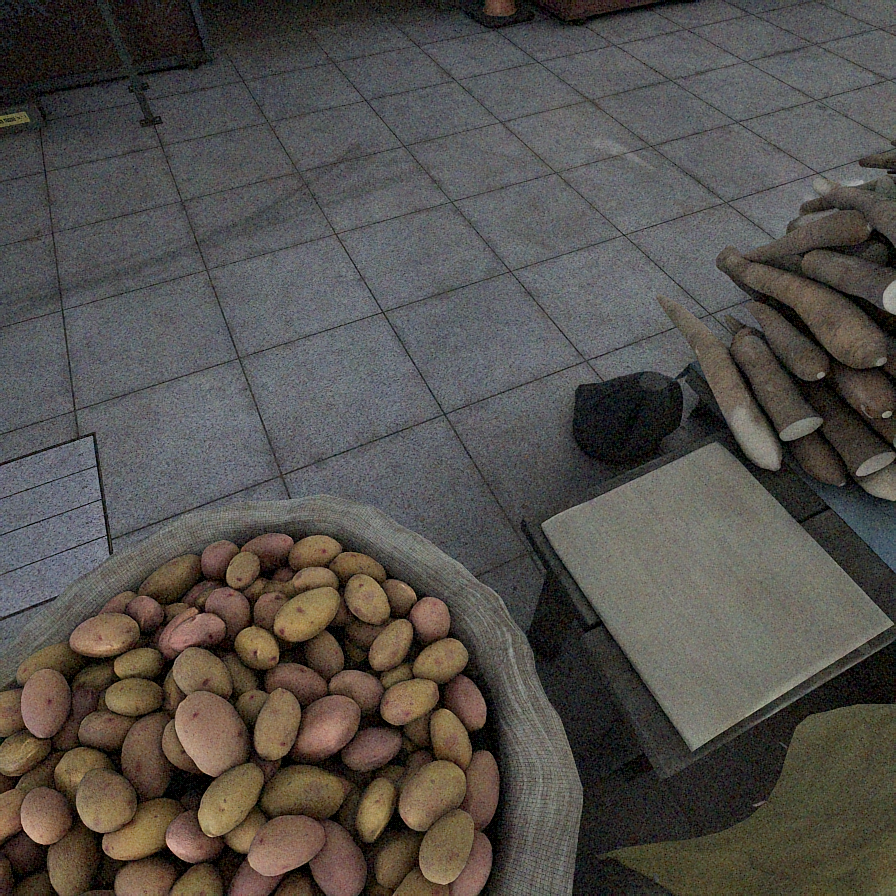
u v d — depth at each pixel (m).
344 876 0.351
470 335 1.552
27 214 1.900
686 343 1.527
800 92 2.352
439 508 1.245
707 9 2.879
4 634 1.095
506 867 0.380
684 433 1.356
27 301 1.649
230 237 1.817
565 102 2.320
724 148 2.102
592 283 1.672
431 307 1.619
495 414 1.394
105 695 0.434
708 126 2.197
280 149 2.127
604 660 0.622
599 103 2.313
